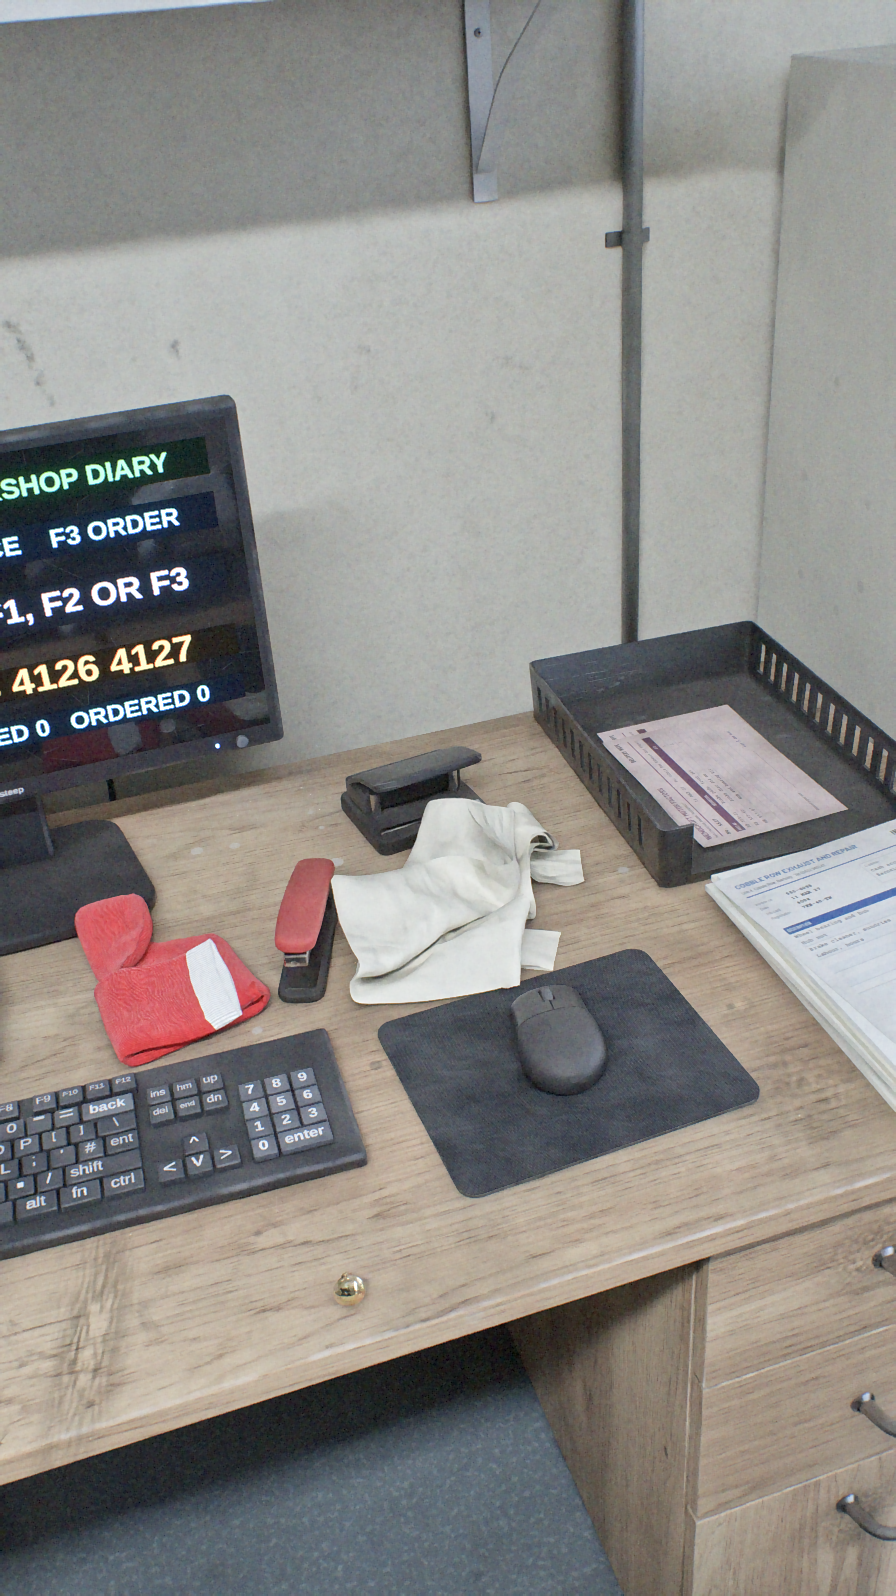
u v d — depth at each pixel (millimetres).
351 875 1247
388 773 1259
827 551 1452
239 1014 1055
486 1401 1608
